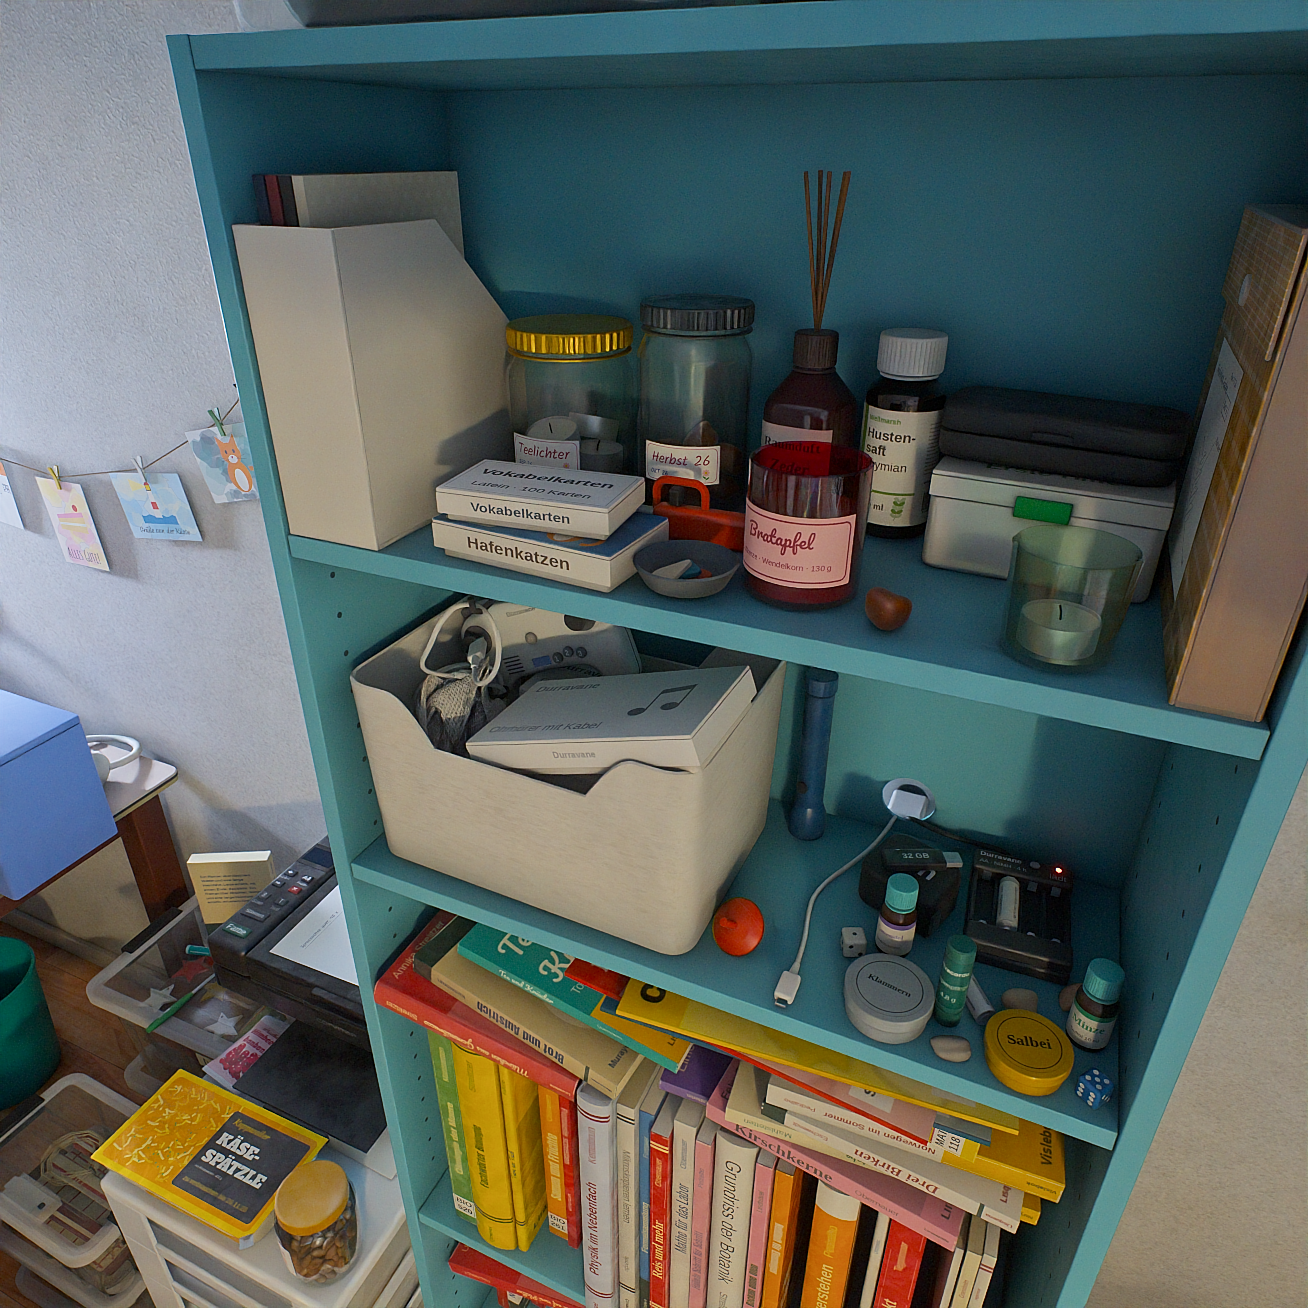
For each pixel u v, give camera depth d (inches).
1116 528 20.18
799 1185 29.71
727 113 23.68
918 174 22.51
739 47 15.04
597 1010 29.44
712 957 26.12
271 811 64.54
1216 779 19.57
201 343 48.53
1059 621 18.35
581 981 27.74
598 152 25.43
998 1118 23.99
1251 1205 44.56
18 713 54.53
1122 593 20.69
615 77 20.87
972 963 23.04
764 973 25.62
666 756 22.67
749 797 27.80
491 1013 30.47
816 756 29.16
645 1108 29.57
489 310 25.65
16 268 51.81
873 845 29.61
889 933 25.63
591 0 17.53
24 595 65.65
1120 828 27.66
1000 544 21.48
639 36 15.58
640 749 22.96
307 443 22.72
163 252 46.95
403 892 29.02
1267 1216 44.45
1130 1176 21.76
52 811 54.04
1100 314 22.20
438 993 31.35
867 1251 37.05
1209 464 18.03
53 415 55.93
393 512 23.60
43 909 87.24
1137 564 20.30
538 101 25.51
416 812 27.92
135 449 54.21
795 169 23.58
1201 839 19.75
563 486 22.13
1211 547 16.02
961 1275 26.15
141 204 46.20
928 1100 24.37
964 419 21.57
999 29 13.55
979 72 19.04
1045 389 23.39
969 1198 24.42
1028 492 20.71
